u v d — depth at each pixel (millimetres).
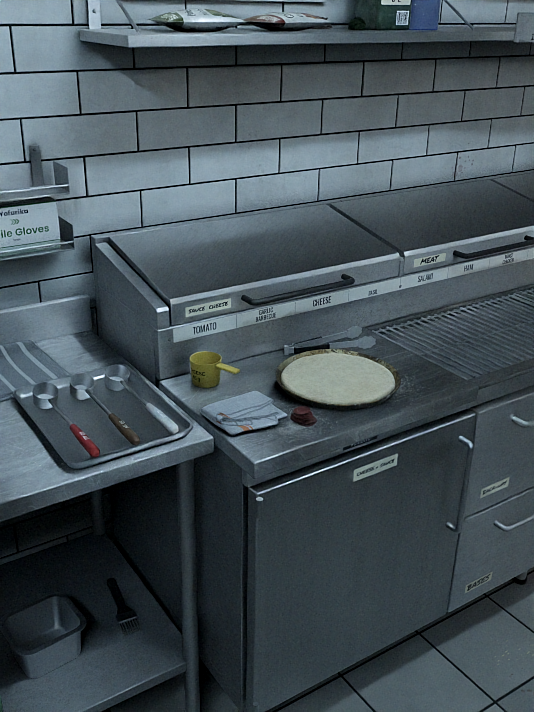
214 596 1871
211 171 2197
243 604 1752
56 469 1505
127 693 1822
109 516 2445
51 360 1939
